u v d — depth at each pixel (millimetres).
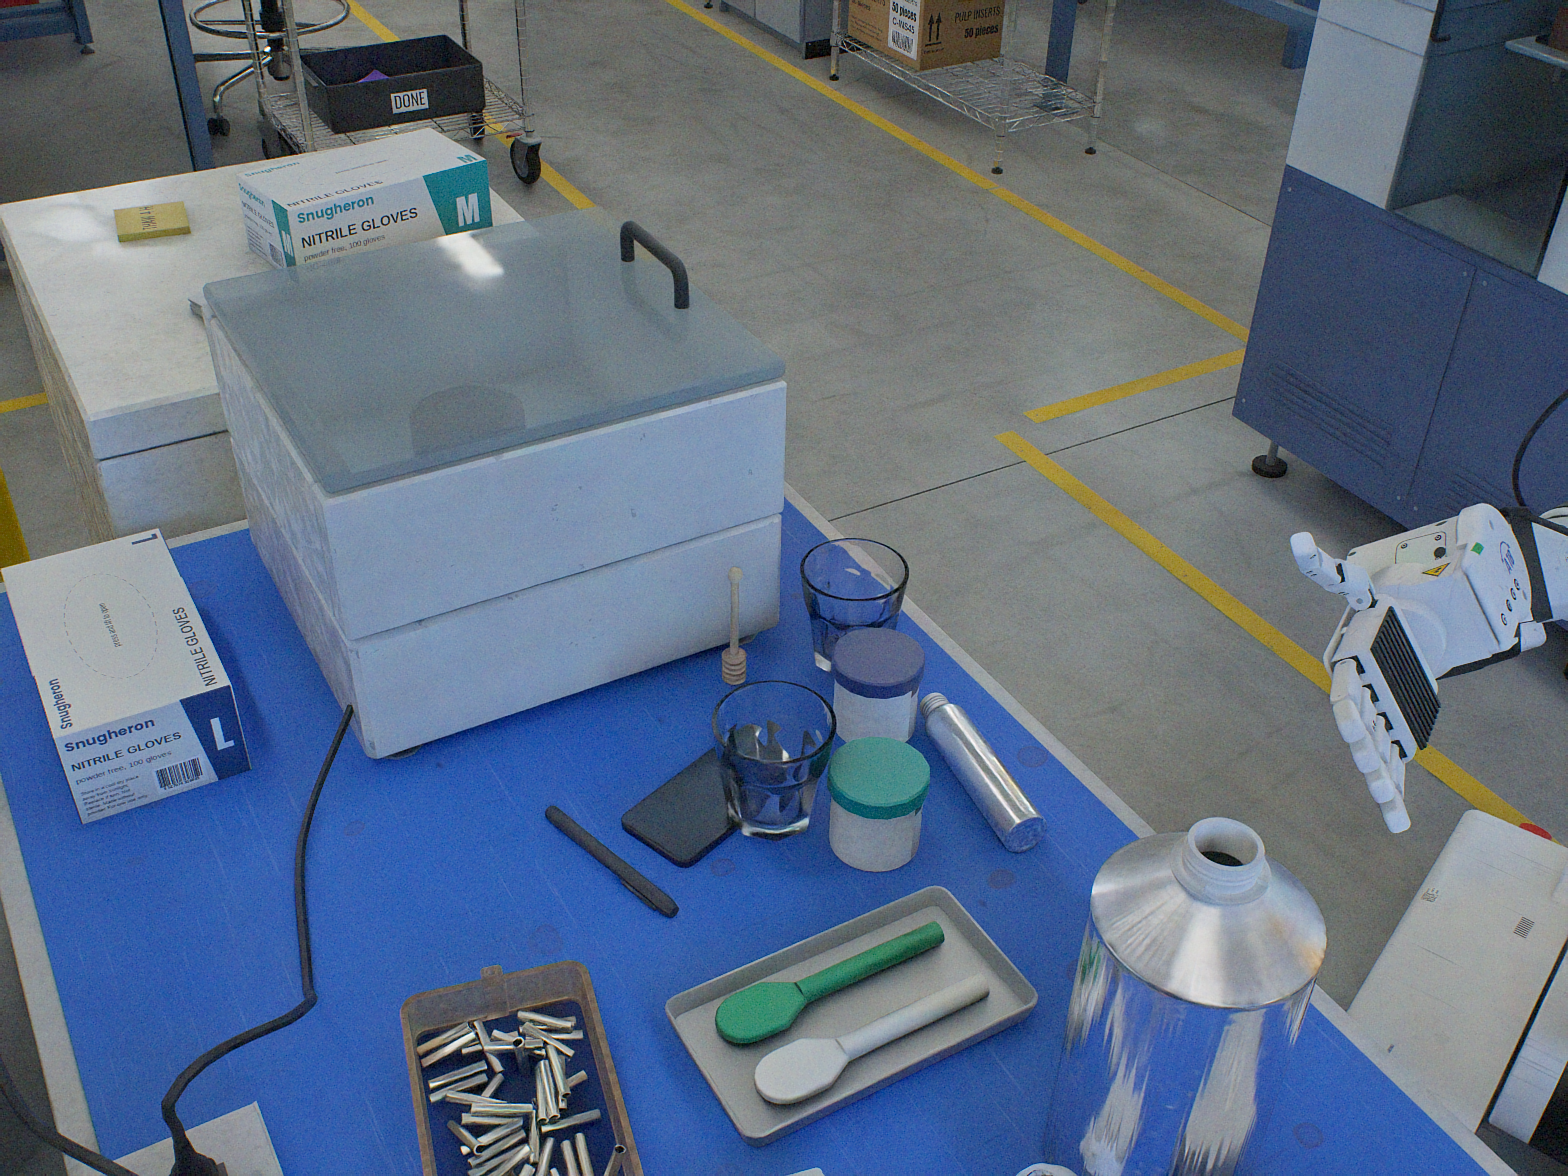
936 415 3380
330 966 1065
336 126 4064
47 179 4319
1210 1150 852
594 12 5631
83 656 1189
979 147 4646
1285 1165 956
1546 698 2658
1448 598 1003
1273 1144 968
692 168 4472
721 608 1303
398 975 1060
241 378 1218
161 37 5314
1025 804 1154
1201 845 819
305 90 3893
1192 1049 803
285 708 1276
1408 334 2735
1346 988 2153
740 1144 961
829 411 3385
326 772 1183
